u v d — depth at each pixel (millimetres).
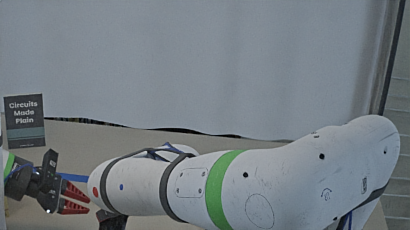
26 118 1886
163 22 1932
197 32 1949
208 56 1979
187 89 2054
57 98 2099
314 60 1952
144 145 2009
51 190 1385
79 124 2101
